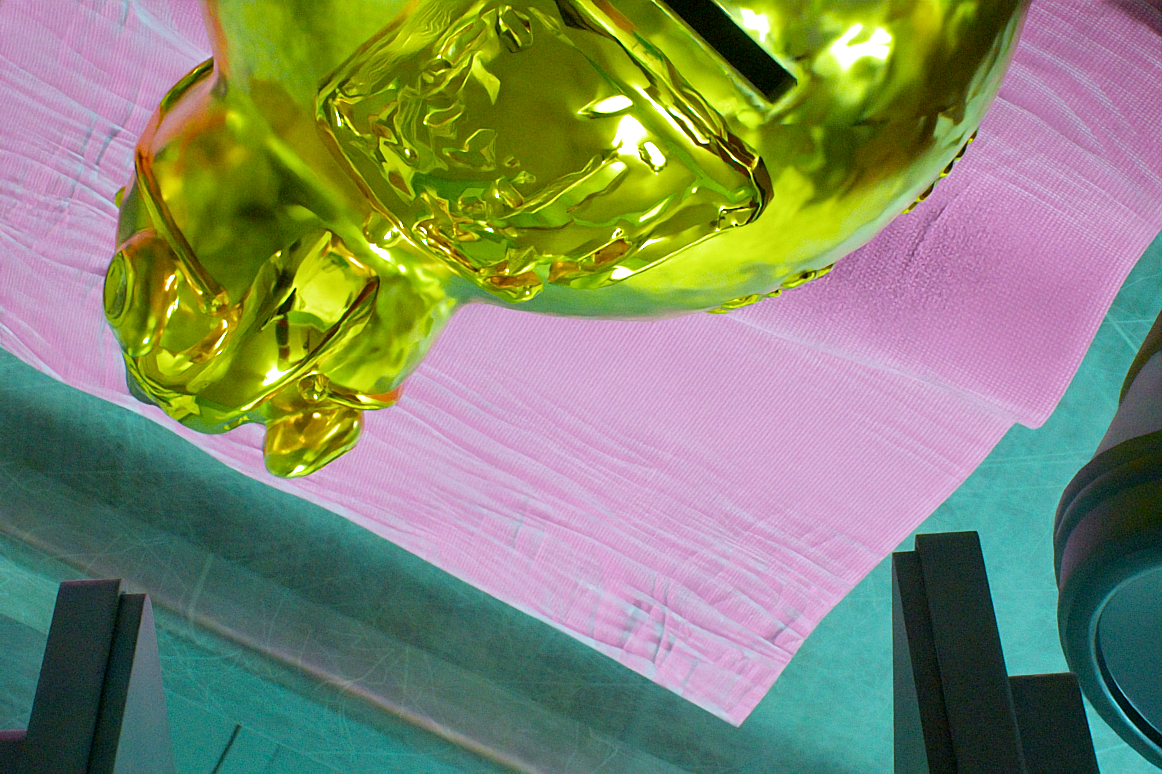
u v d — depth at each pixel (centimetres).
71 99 61.3
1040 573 61.1
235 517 71.2
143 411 68.9
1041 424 54.7
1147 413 41.3
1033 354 53.8
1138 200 51.6
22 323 68.0
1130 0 48.6
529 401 63.1
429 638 71.9
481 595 69.6
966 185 53.2
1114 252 53.0
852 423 59.5
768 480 62.0
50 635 27.2
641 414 61.9
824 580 63.8
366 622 72.5
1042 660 63.3
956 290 53.8
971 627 26.5
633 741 72.0
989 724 25.4
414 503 67.6
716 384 60.3
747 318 55.5
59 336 67.9
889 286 54.0
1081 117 50.9
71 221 64.5
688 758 71.6
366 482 67.6
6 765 27.0
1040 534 60.2
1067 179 52.1
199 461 69.9
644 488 63.9
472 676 72.4
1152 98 50.0
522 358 62.0
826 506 61.9
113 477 71.9
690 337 59.5
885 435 59.4
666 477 63.3
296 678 71.8
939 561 27.4
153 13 56.4
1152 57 49.3
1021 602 62.1
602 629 68.5
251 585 72.6
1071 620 41.9
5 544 72.2
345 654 72.1
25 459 72.8
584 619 68.5
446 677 72.2
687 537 64.6
